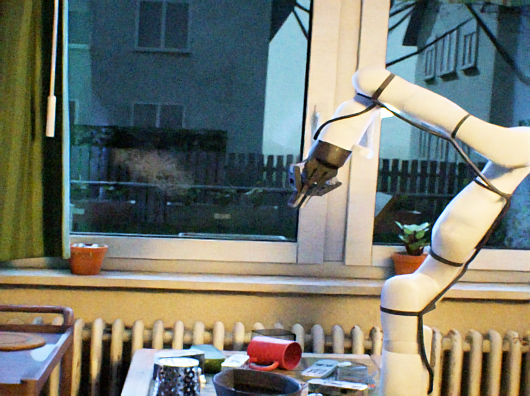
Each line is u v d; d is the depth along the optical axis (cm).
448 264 211.0
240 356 230.2
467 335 285.6
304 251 297.3
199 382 216.5
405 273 288.0
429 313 292.6
